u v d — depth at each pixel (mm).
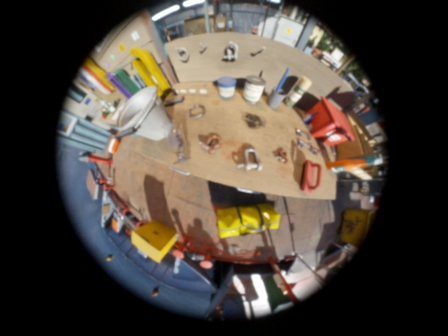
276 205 958
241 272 626
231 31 1244
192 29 1168
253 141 314
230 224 659
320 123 249
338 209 733
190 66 344
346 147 219
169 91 455
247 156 276
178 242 803
